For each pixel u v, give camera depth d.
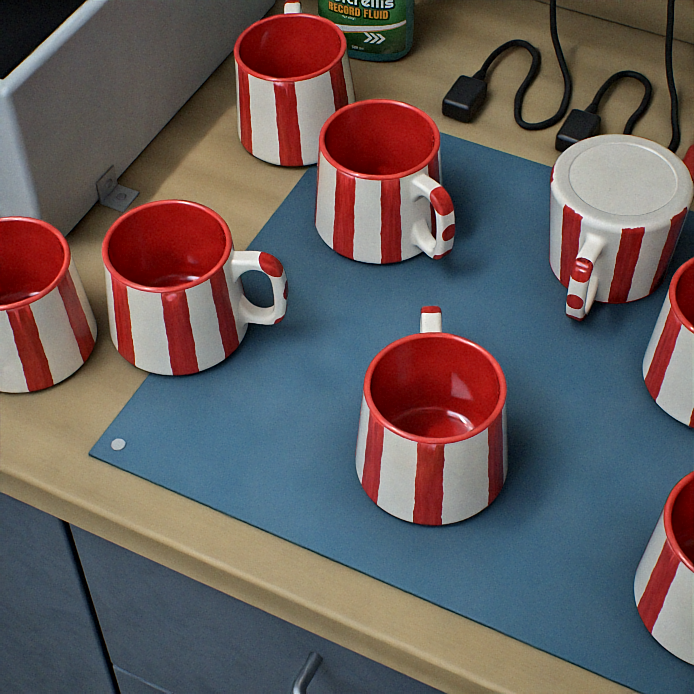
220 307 0.941
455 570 0.863
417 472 0.846
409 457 0.839
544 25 1.230
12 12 0.984
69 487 0.913
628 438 0.927
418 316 1.002
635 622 0.837
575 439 0.927
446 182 1.094
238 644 0.981
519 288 1.018
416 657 0.832
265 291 1.021
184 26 1.118
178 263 1.014
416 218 1.012
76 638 1.125
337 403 0.951
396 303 1.011
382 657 0.854
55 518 0.977
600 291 0.997
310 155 1.100
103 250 0.934
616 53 1.202
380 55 1.191
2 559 1.080
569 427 0.934
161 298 0.914
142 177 1.109
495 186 1.090
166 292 0.910
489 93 1.170
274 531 0.884
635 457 0.917
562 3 1.240
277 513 0.893
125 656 1.102
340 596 0.856
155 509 0.901
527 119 1.147
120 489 0.911
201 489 0.907
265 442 0.931
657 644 0.827
